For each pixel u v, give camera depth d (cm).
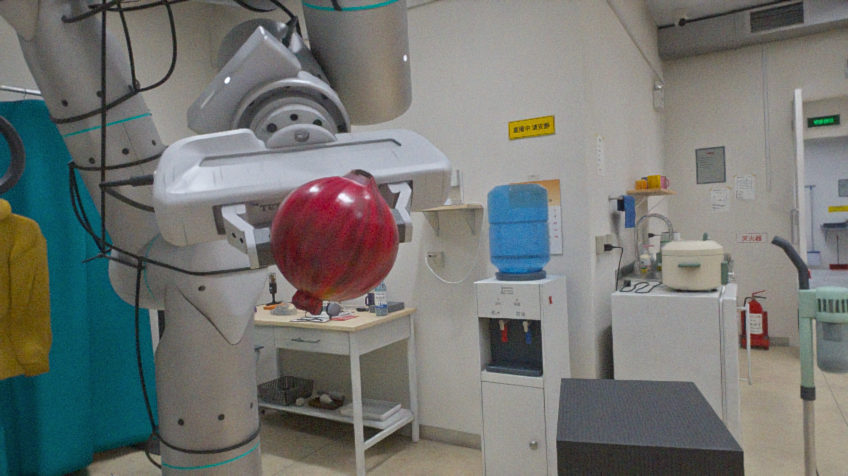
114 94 63.6
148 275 67.4
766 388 354.9
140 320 303.2
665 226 483.0
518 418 222.1
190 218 33.1
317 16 48.2
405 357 304.0
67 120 62.1
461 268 282.7
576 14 245.5
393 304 287.5
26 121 259.3
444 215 286.4
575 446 135.7
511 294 221.0
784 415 307.5
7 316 213.5
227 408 67.3
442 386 292.3
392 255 30.4
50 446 259.0
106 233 299.2
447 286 287.6
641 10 399.9
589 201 249.0
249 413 70.2
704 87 481.4
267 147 38.4
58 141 264.3
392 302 294.5
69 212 266.0
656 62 463.3
